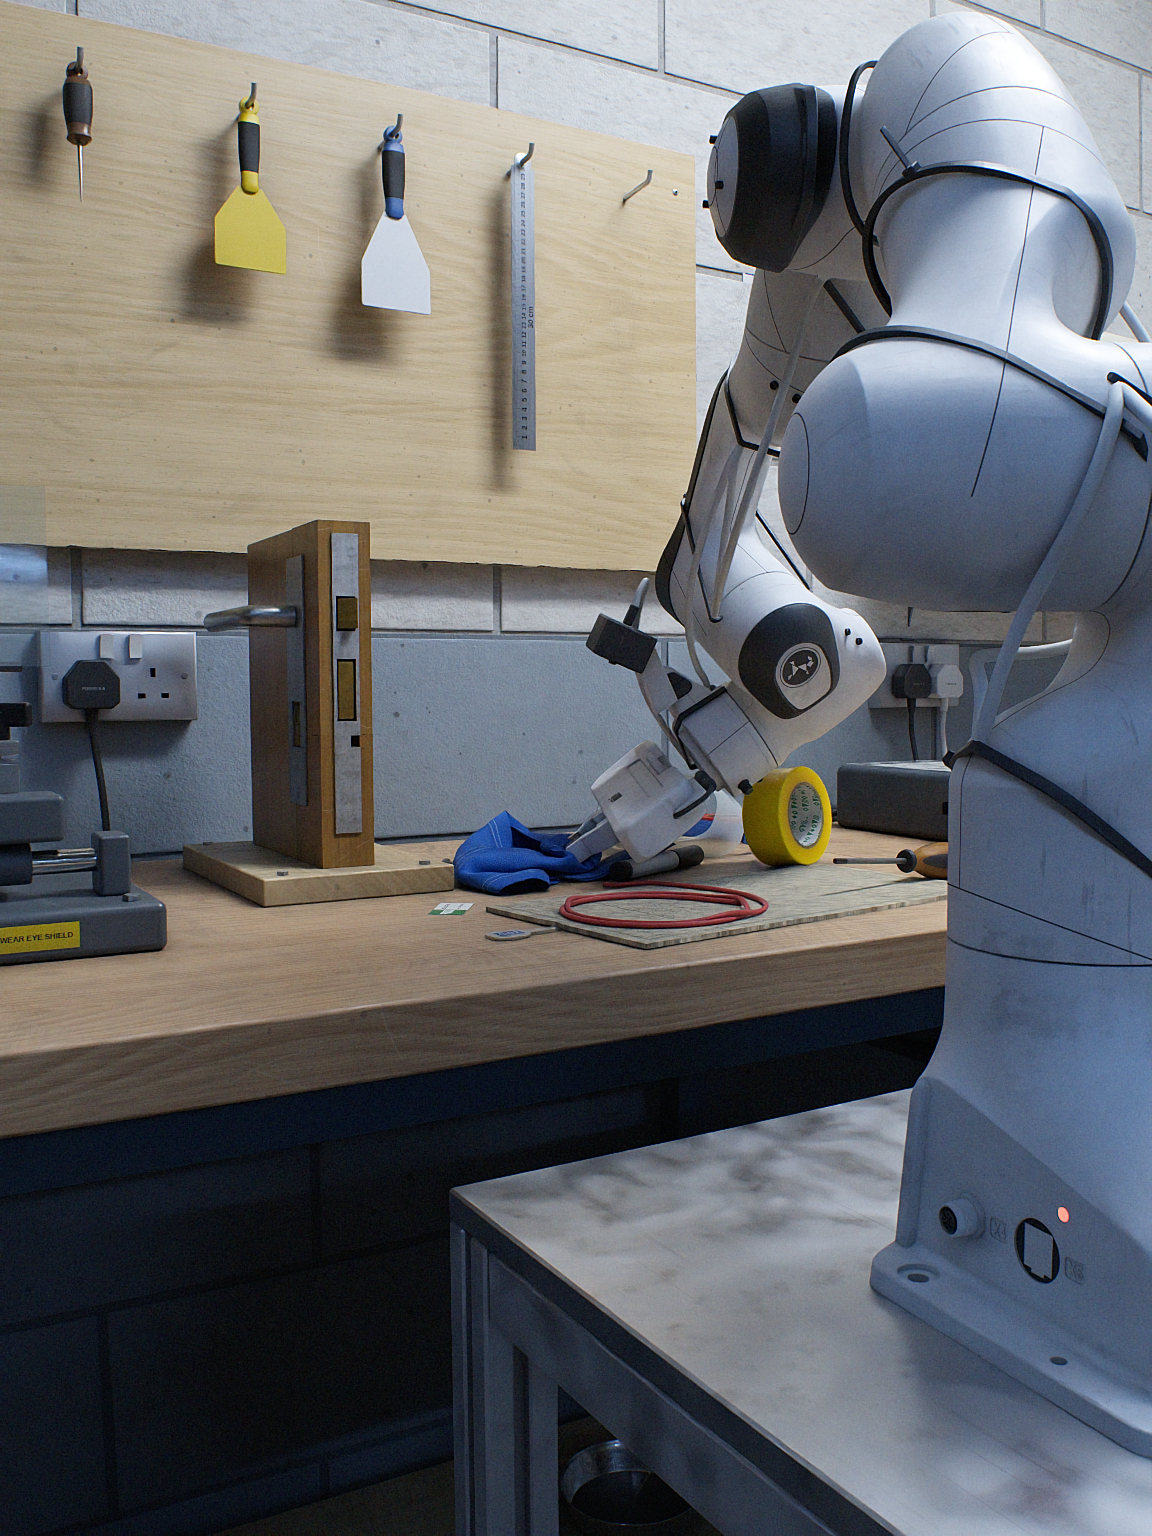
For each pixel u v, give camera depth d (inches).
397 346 53.56
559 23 57.71
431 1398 57.71
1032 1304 18.96
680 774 42.70
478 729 57.38
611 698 60.72
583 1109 61.01
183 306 49.16
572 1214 24.05
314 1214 54.72
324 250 51.81
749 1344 19.14
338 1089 28.98
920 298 21.04
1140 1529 14.58
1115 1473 15.69
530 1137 59.65
